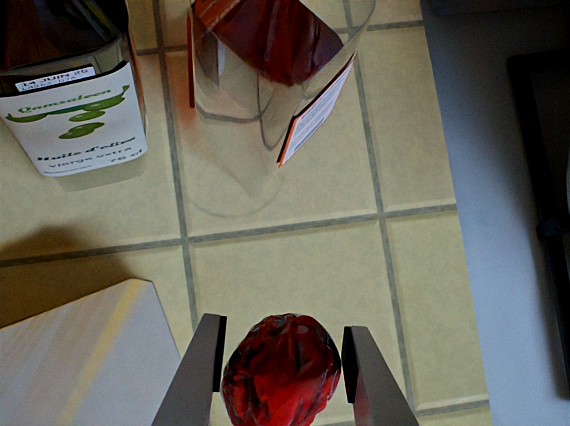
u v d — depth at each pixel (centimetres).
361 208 52.8
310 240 52.3
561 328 55.3
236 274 51.7
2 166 51.8
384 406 24.6
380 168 53.3
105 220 51.7
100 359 45.9
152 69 53.4
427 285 52.4
